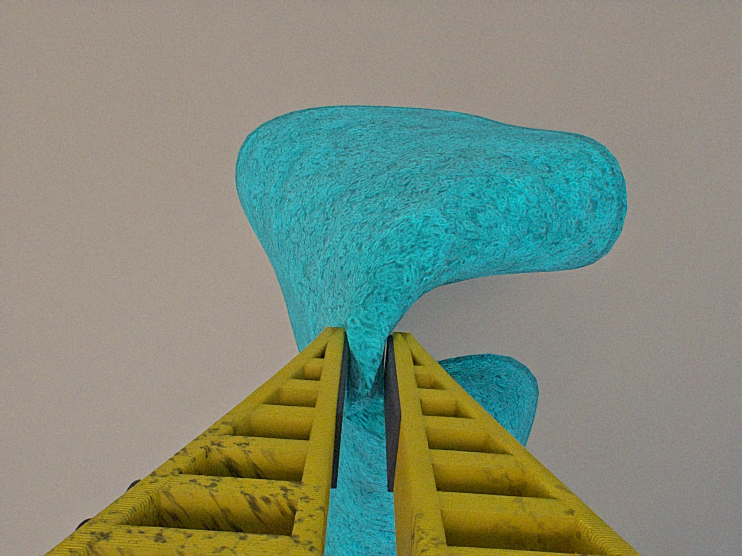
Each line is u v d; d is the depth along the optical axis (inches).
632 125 14.08
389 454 3.89
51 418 13.74
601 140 14.06
